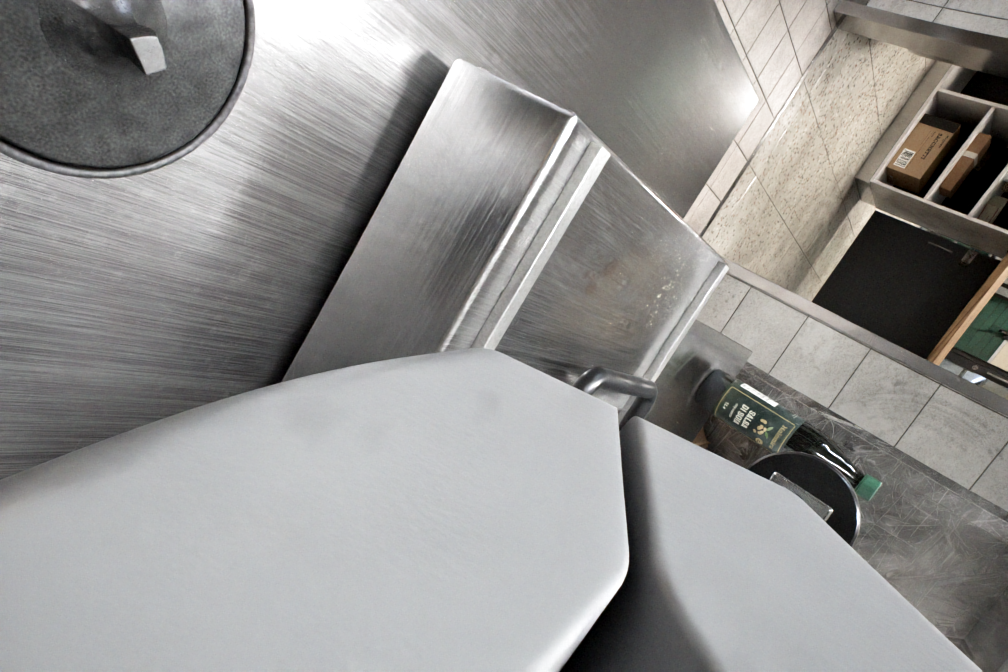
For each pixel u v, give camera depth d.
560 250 0.420
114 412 0.382
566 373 0.518
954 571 1.608
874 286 4.949
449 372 0.051
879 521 1.682
